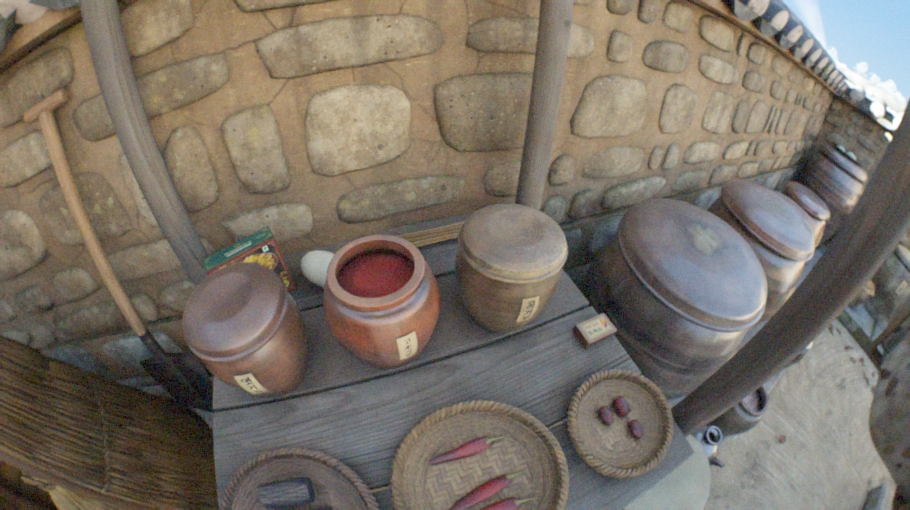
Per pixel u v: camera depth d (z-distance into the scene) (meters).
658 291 0.626
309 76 0.514
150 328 0.688
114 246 0.525
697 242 0.674
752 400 0.809
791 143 1.451
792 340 0.219
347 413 0.420
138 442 0.413
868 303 1.176
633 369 0.467
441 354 0.498
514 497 0.331
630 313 0.703
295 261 0.640
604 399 0.426
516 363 0.486
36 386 0.243
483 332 0.529
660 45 0.680
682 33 0.683
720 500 0.771
